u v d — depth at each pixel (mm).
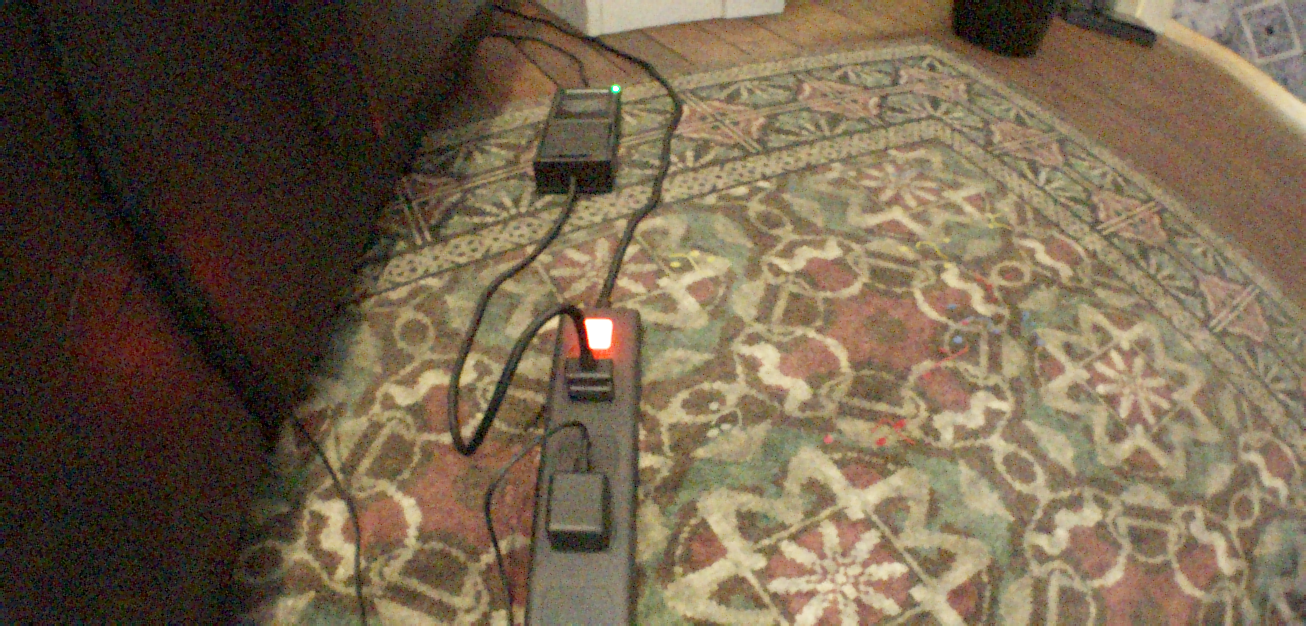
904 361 453
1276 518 349
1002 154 661
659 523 366
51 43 143
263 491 362
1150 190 643
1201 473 382
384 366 437
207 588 244
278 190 326
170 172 228
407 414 410
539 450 397
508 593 322
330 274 404
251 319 309
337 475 375
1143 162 702
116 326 199
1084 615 318
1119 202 617
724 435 409
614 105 612
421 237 532
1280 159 799
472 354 447
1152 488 377
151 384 222
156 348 226
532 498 374
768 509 374
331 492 367
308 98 343
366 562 337
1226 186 692
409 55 394
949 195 596
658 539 359
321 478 373
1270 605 300
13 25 113
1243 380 444
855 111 702
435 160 614
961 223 567
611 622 294
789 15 938
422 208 560
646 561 350
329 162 385
